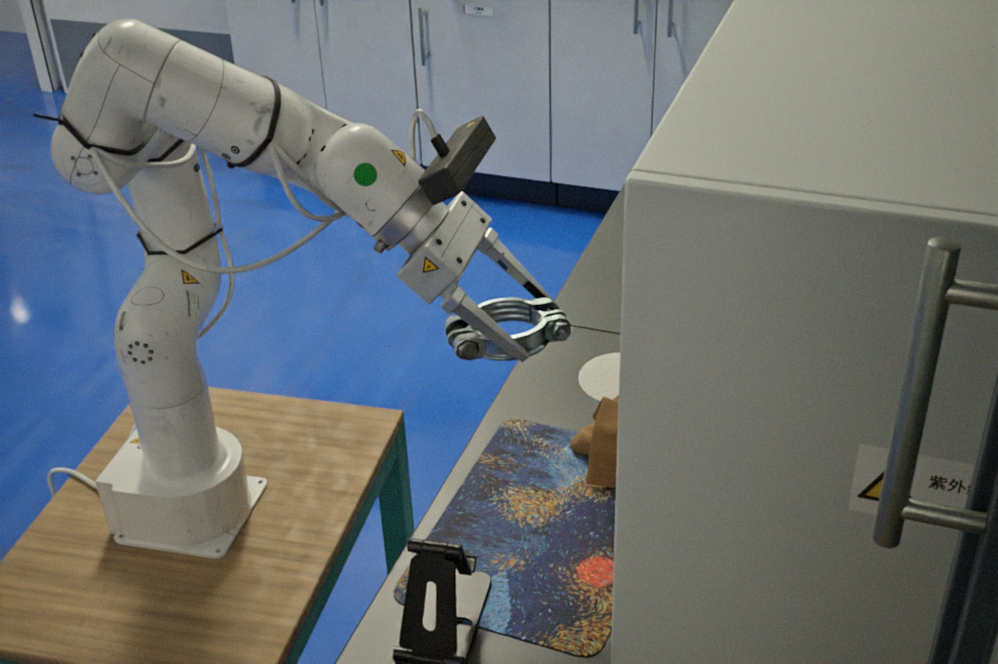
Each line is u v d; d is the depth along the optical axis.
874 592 0.819
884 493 0.515
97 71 1.018
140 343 1.167
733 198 0.699
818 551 0.817
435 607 1.171
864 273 0.696
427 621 1.156
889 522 0.520
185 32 4.287
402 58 3.549
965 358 0.702
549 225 3.609
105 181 1.076
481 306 1.151
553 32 3.340
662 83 3.309
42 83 4.628
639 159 0.739
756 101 0.807
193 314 1.209
